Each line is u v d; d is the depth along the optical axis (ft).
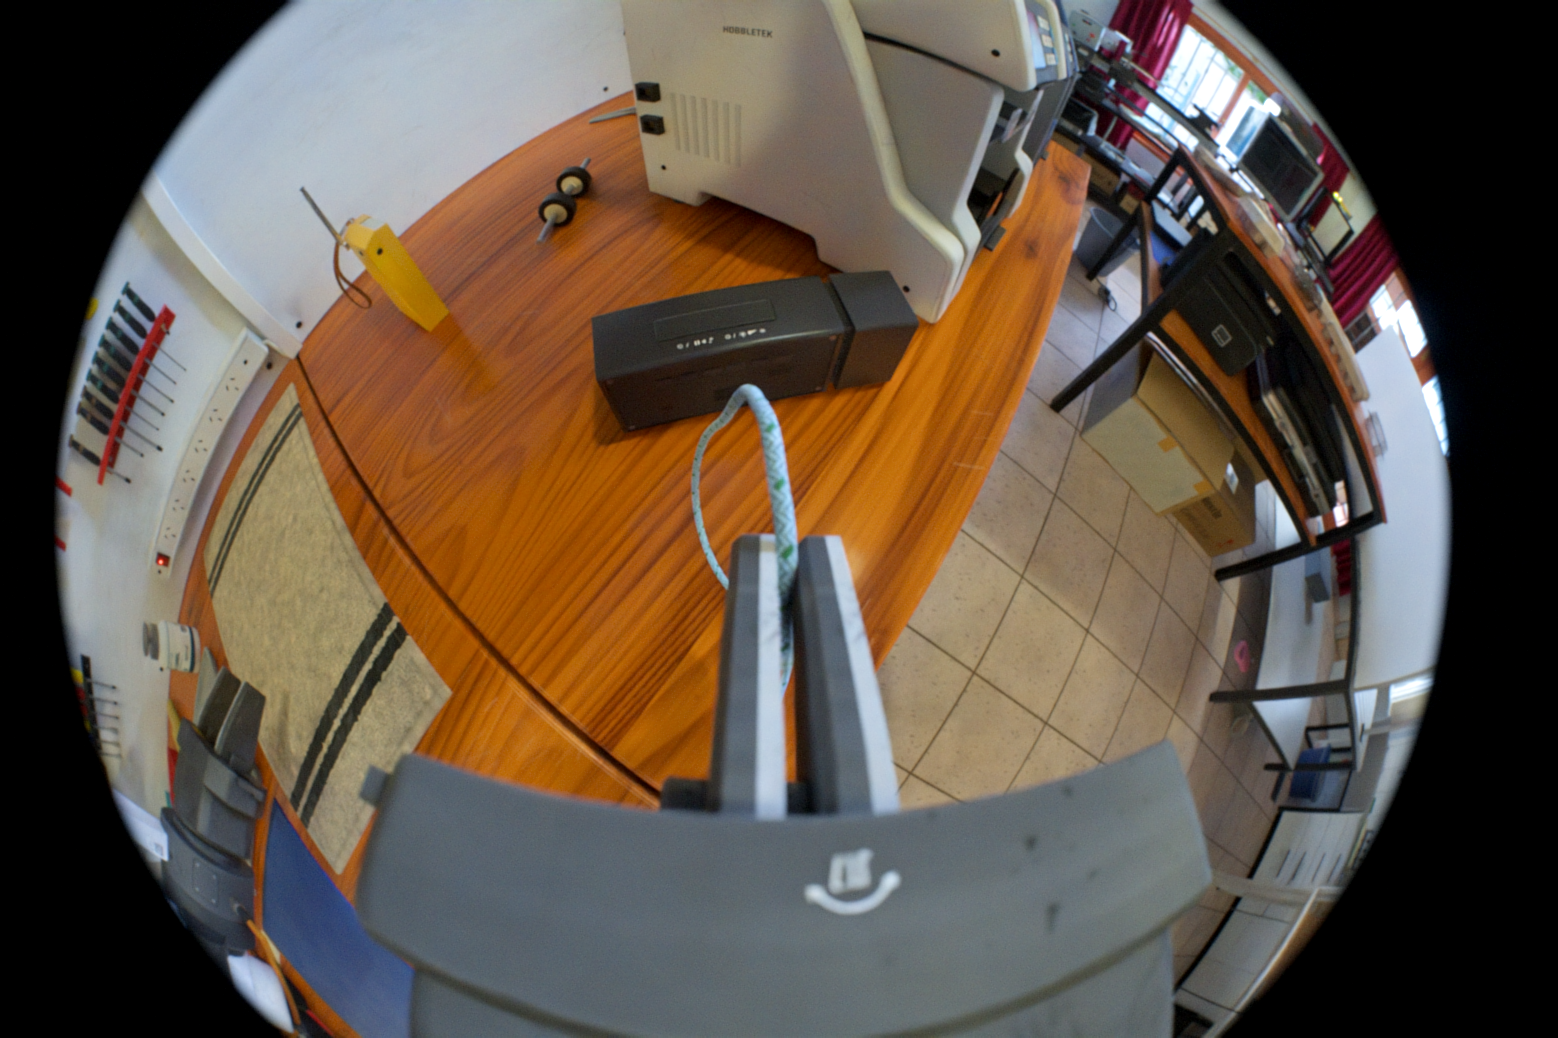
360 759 0.680
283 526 0.837
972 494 0.917
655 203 1.185
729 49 0.561
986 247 1.047
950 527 0.895
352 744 0.688
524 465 0.914
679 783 0.170
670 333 0.742
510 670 0.815
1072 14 2.044
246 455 0.907
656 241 1.123
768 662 0.201
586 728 0.765
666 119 0.836
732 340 0.741
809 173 0.810
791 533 0.281
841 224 0.899
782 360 0.809
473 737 0.742
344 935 0.452
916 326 0.776
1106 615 3.340
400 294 0.850
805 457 0.930
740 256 1.103
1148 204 2.958
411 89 0.694
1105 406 3.518
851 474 0.922
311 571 0.806
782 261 1.100
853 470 0.925
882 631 0.832
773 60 0.555
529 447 0.927
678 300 0.768
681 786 0.169
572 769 0.739
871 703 0.179
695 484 0.807
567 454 0.923
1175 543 3.565
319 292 1.014
